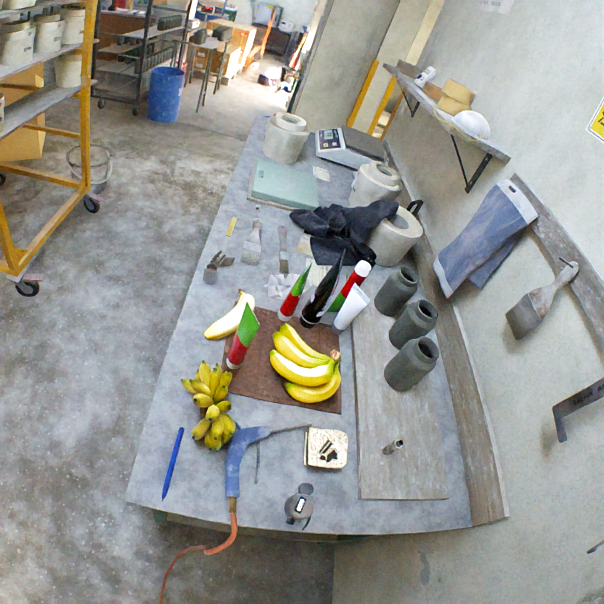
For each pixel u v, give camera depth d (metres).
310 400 0.669
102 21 3.913
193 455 0.555
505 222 0.724
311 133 1.799
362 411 0.698
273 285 0.881
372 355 0.816
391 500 0.577
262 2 6.694
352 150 1.545
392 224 1.051
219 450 0.575
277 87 4.885
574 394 0.438
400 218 1.116
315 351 0.747
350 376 0.773
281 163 1.427
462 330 0.849
